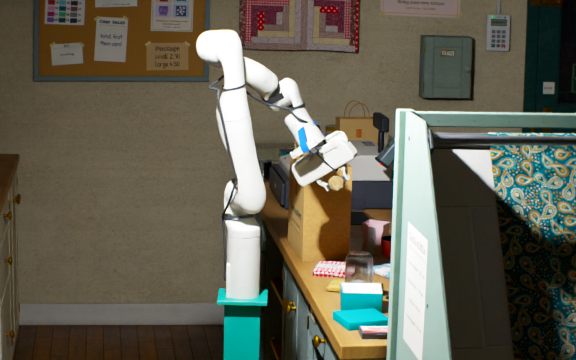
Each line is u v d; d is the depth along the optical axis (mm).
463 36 6859
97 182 6808
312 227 4427
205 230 6914
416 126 3289
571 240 3223
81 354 6430
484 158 3288
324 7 6725
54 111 6722
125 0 6658
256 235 3916
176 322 6961
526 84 6982
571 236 3228
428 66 6810
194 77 6757
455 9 6874
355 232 4895
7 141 6719
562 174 3294
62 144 6755
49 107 6716
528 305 3143
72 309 6885
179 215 6886
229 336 3945
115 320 6921
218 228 6921
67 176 6784
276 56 6808
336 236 4443
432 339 3120
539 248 3206
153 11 6683
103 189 6817
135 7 6670
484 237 3203
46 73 6672
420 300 3239
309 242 4433
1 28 6621
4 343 5507
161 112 6787
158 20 6694
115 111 6759
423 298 3209
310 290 4091
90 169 6793
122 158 6803
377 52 6865
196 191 6875
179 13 6700
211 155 6854
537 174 3286
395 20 6849
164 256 6912
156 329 6878
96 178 6804
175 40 6721
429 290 3153
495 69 6953
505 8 6905
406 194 3397
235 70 3779
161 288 6938
